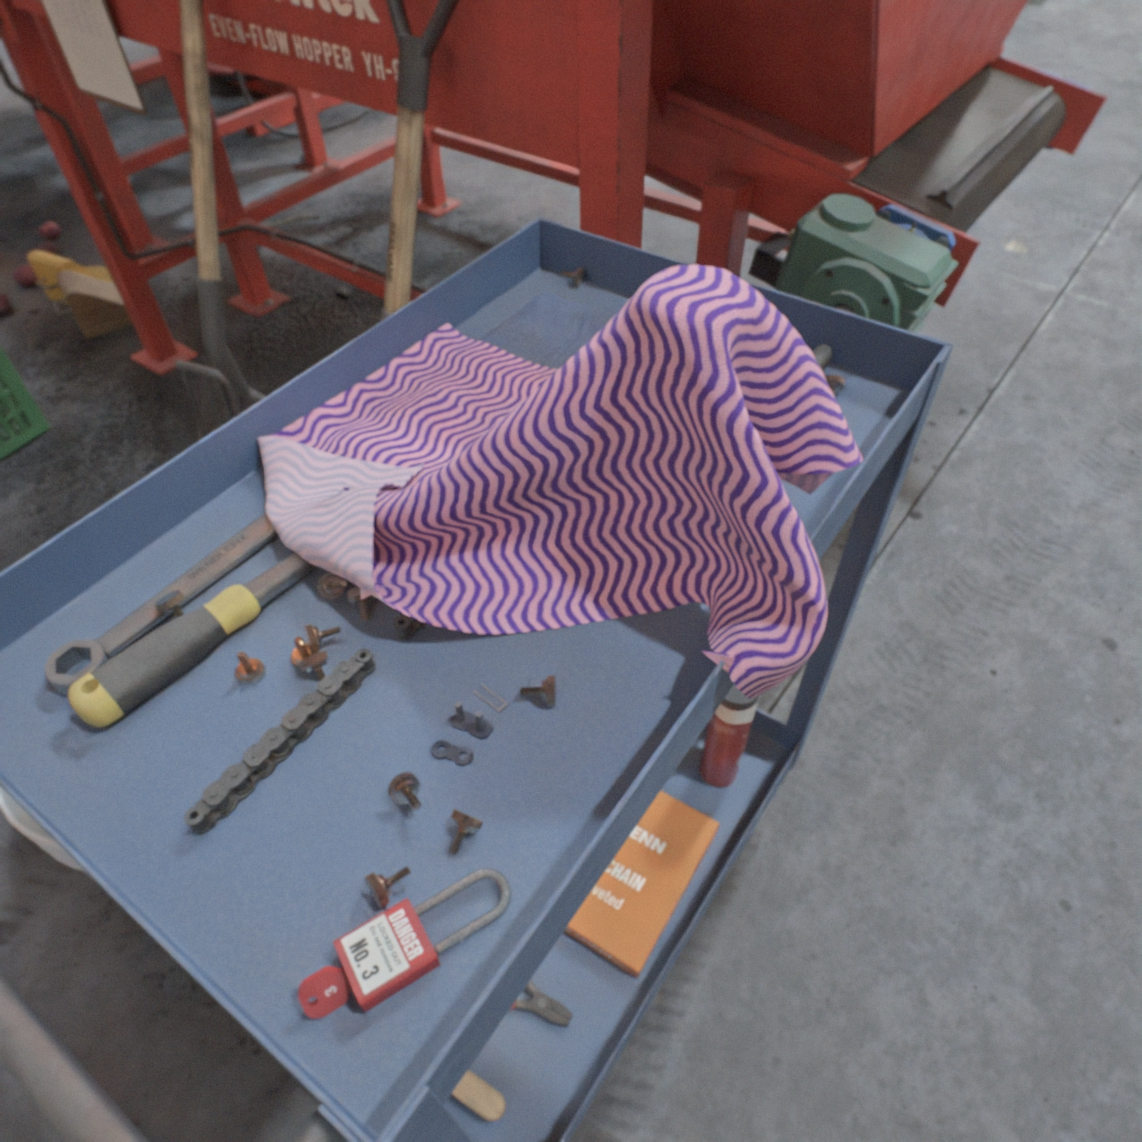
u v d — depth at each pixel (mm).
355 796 516
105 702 537
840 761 1394
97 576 639
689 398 477
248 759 514
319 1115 363
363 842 496
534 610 608
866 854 1287
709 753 1182
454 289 840
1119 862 1265
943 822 1317
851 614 993
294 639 570
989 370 2114
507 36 958
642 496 562
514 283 918
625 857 1137
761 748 1276
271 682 575
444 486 565
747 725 1111
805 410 513
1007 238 2570
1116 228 2594
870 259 1069
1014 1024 1123
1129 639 1543
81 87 1590
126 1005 1172
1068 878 1252
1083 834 1297
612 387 507
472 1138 951
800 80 1141
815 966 1180
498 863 485
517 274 916
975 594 1626
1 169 3168
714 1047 1116
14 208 2931
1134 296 2328
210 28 1275
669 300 463
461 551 622
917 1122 1052
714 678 502
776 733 1266
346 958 433
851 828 1316
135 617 602
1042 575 1653
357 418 767
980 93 1476
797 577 489
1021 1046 1105
